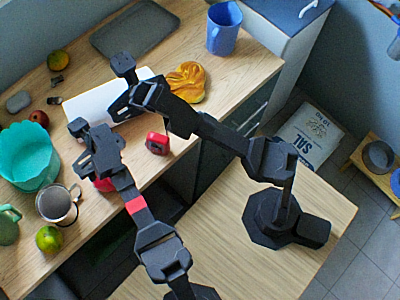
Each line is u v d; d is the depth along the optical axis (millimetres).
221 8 1194
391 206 2054
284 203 1016
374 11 1516
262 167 834
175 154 1118
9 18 964
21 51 1104
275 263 1164
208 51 1286
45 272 939
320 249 1193
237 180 1269
